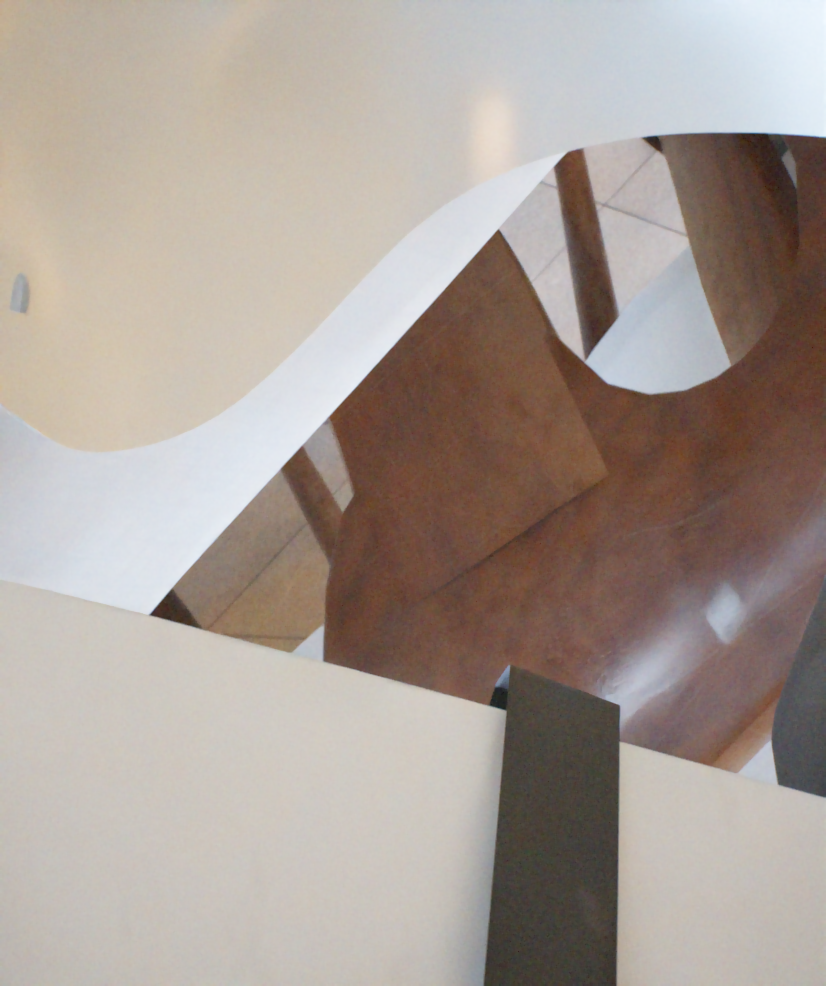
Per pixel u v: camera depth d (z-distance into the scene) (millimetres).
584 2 348
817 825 119
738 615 561
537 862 107
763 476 562
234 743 110
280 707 113
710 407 568
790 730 194
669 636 565
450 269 425
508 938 102
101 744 107
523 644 573
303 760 111
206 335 341
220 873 103
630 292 2317
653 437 572
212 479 443
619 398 576
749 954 110
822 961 111
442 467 583
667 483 570
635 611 568
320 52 335
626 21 350
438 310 591
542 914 104
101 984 96
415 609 579
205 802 106
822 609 192
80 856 101
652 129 365
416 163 361
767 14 341
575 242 1865
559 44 354
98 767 106
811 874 116
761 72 351
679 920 110
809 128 356
